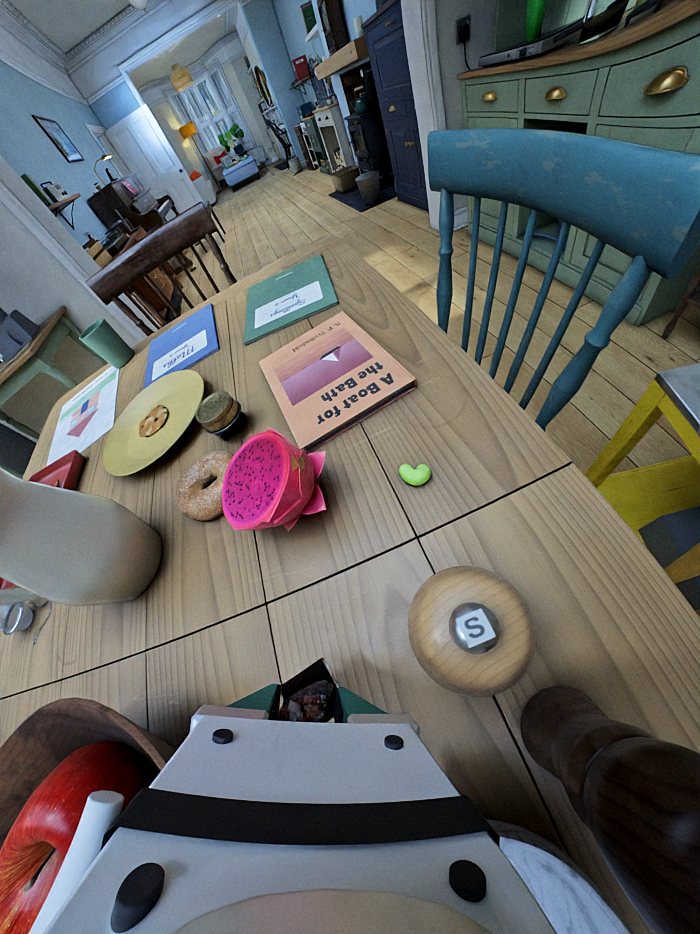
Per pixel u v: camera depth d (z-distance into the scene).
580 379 0.363
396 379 0.321
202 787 0.053
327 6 1.719
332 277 0.524
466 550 0.225
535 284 1.422
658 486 0.630
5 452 2.006
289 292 0.535
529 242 0.372
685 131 0.626
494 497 0.238
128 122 3.610
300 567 0.261
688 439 0.365
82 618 0.311
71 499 0.241
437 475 0.264
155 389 0.491
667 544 0.513
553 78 0.833
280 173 5.675
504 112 1.099
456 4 1.034
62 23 2.610
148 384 0.536
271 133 6.226
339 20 1.793
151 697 0.239
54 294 1.469
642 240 0.223
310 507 0.258
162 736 0.218
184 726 0.218
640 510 0.621
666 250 0.205
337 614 0.231
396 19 1.305
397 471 0.279
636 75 0.652
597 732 0.094
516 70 0.915
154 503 0.367
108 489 0.419
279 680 0.218
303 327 0.463
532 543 0.212
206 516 0.307
